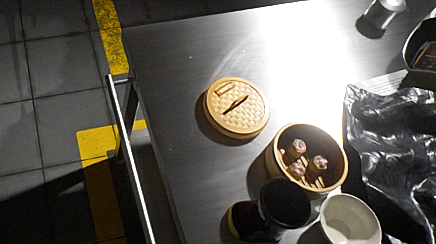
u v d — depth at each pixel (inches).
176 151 40.23
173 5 91.54
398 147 40.72
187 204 37.58
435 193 38.00
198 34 48.01
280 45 47.74
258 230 34.98
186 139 40.95
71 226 65.81
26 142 72.92
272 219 32.26
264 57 46.72
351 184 39.33
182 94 43.65
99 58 83.10
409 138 42.05
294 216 34.77
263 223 34.50
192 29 48.36
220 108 41.61
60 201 67.79
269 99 43.85
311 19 50.07
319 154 40.45
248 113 41.43
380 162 38.50
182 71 45.19
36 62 81.87
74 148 72.76
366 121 42.39
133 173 39.48
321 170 38.73
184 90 43.92
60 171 70.45
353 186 39.23
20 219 66.00
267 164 39.34
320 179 38.96
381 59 47.38
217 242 35.96
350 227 36.91
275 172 38.15
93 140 73.73
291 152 39.80
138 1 91.66
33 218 66.17
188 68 45.43
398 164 39.02
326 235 34.59
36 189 68.64
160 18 89.38
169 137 40.98
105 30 86.93
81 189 69.00
